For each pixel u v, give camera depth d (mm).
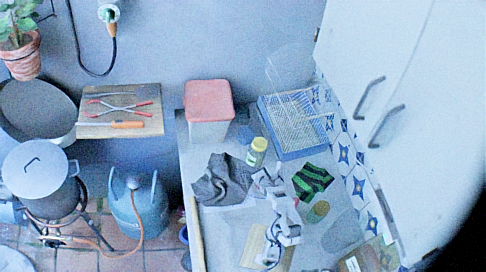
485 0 223
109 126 1049
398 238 493
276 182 827
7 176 1054
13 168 1083
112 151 1491
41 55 1124
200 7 1058
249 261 756
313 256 740
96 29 1078
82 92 1245
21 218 1446
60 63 1152
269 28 1129
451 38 299
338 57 638
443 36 316
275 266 728
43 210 1068
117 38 1106
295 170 1034
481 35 238
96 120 1078
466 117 259
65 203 1118
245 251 788
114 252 1484
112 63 1100
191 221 901
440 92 321
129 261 1439
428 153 330
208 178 1037
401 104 410
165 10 1055
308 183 949
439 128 314
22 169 1082
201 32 1117
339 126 1030
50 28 1060
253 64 1223
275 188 800
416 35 380
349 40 590
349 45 590
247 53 1188
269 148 1129
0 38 860
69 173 1147
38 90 1194
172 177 1678
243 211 920
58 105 1234
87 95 1161
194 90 1171
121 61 1166
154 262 1438
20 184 1028
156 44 1133
